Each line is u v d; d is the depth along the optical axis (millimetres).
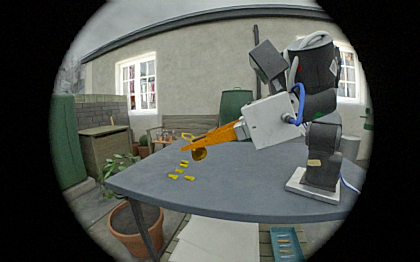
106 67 2824
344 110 1773
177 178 389
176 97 2473
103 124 2197
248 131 161
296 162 456
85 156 1548
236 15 1887
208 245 608
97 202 1142
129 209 814
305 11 1586
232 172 421
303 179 309
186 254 549
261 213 239
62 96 1054
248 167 450
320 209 216
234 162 496
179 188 338
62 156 1060
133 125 2840
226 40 2088
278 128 149
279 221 229
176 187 342
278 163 463
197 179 384
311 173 285
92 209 1023
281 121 146
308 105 152
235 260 502
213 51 2173
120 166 620
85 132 1532
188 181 373
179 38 2273
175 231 935
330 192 241
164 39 2345
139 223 397
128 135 2055
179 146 714
